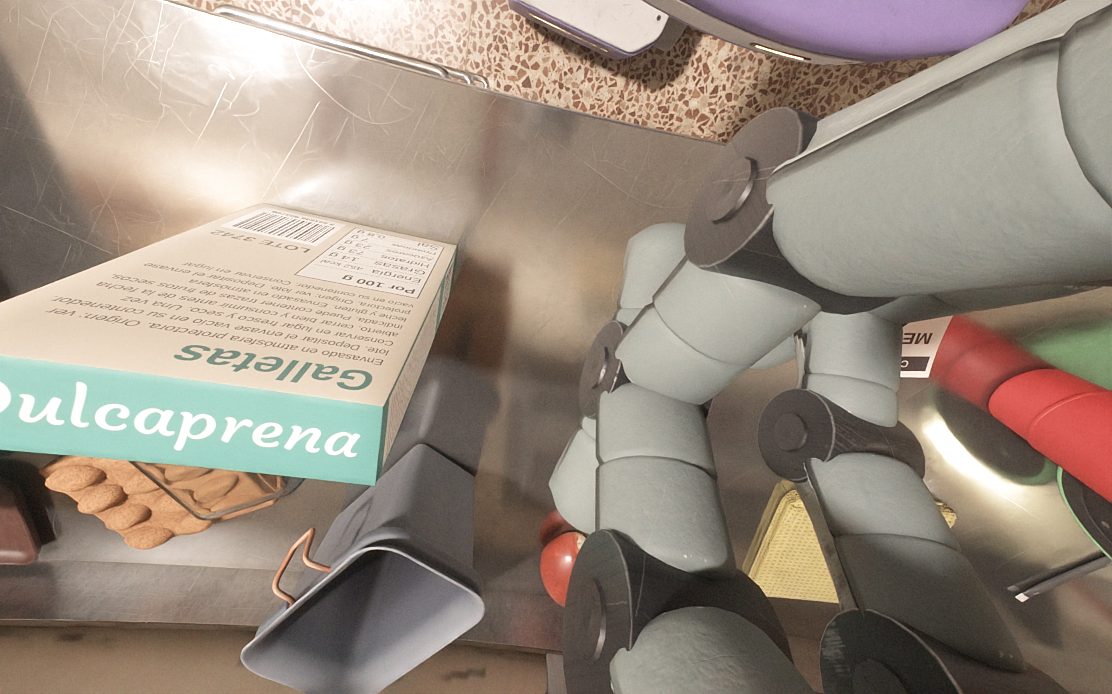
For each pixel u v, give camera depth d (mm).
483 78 853
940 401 463
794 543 539
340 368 203
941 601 58
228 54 320
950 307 71
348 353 213
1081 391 411
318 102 332
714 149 349
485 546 569
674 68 1114
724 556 51
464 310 412
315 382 191
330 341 219
